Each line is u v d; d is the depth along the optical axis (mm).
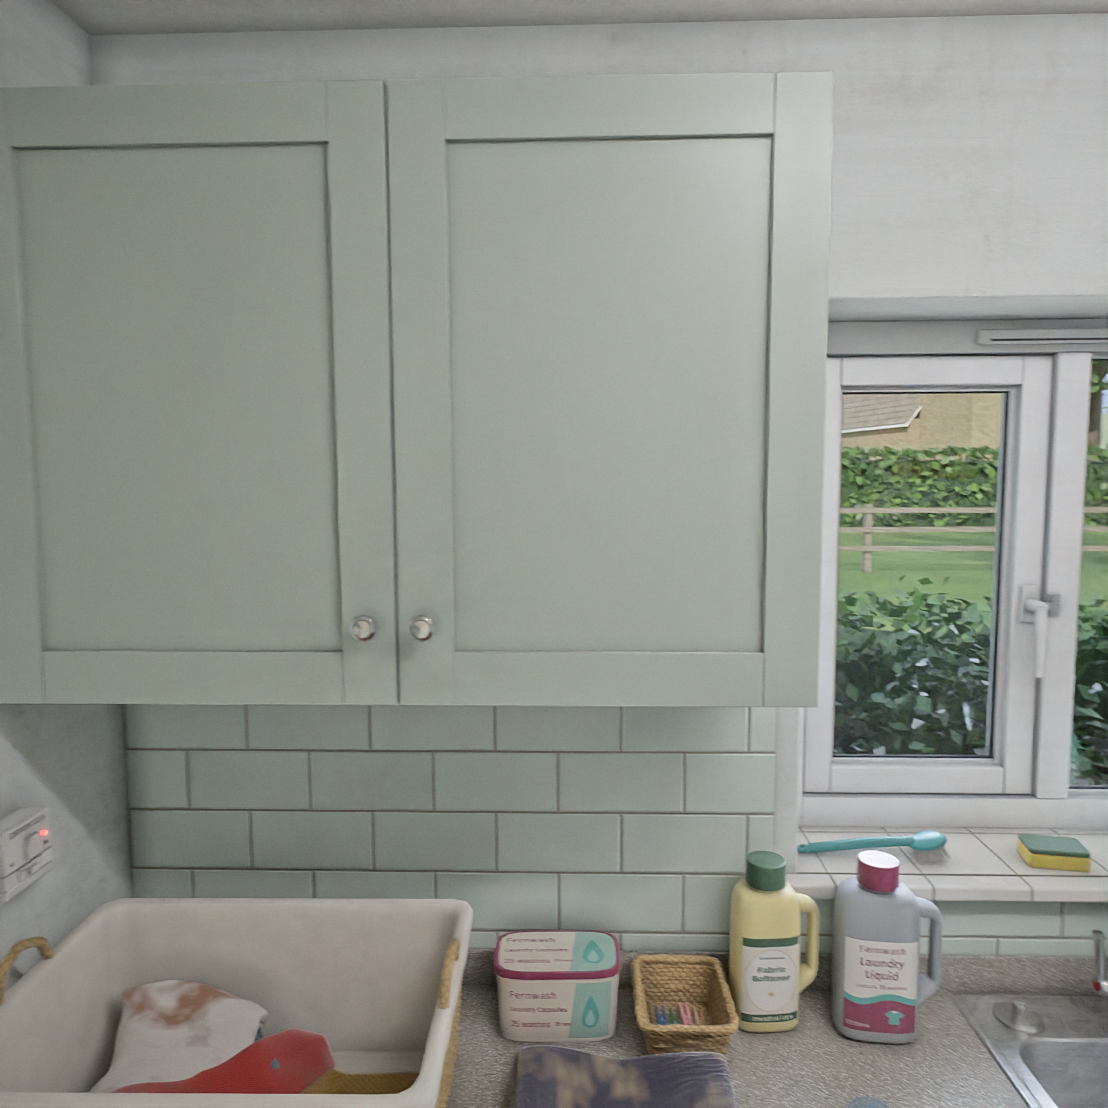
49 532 952
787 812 1267
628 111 882
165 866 1298
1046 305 1245
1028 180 1171
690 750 1254
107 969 1104
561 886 1280
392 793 1275
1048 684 1406
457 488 933
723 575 932
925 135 1170
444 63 1182
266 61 1189
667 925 1280
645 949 1285
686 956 1252
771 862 1178
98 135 902
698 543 930
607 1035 1168
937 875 1265
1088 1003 1238
